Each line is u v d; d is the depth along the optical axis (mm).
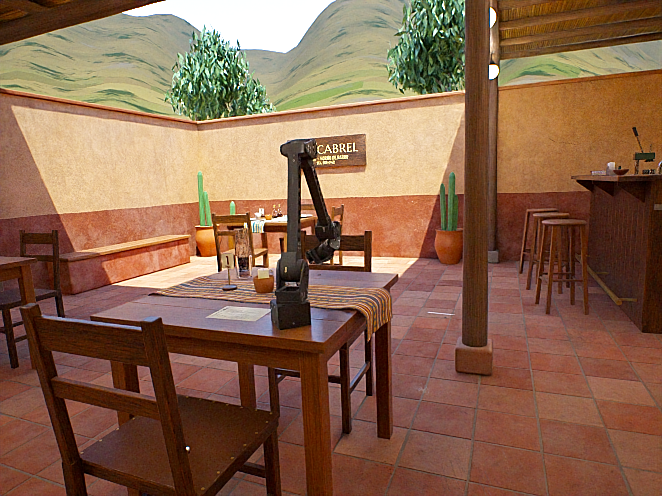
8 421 2197
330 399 2298
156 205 6573
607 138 5175
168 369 885
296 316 1217
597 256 4485
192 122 7234
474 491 1574
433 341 3053
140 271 5794
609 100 5107
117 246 5650
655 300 2972
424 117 5953
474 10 2245
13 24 3553
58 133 5090
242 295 1598
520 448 1815
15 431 2101
